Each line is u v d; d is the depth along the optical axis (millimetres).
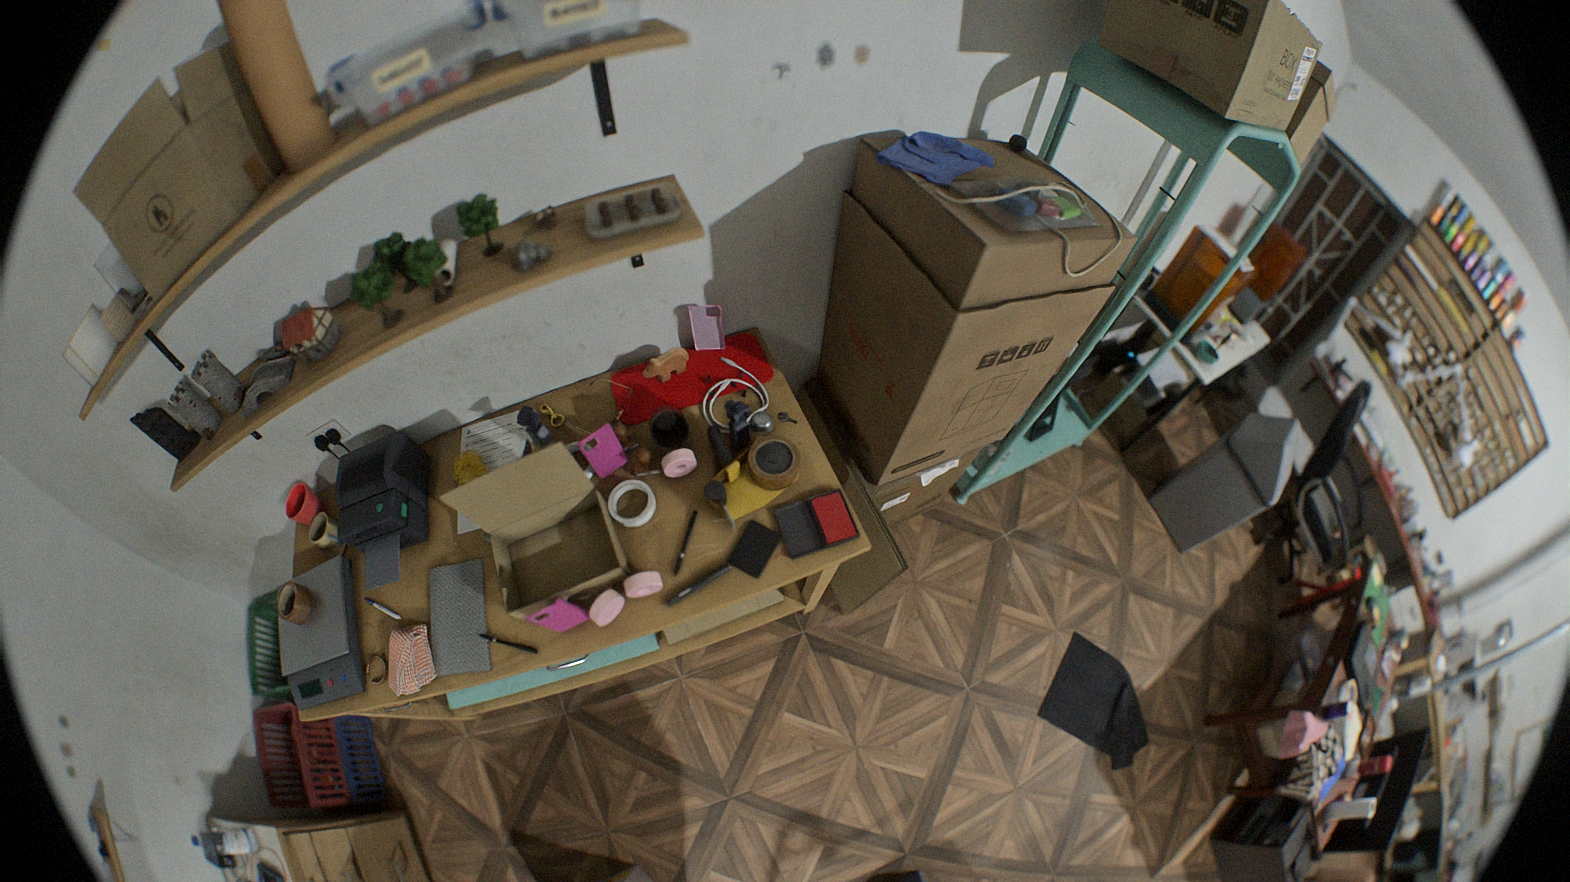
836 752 1385
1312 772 570
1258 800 1023
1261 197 1474
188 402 334
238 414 435
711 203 810
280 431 657
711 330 1055
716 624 1391
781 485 917
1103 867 1071
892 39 599
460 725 1299
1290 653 1244
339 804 797
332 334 500
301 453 743
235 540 754
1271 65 275
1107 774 1288
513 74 322
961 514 1852
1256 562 1740
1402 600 936
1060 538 1809
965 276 650
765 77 613
